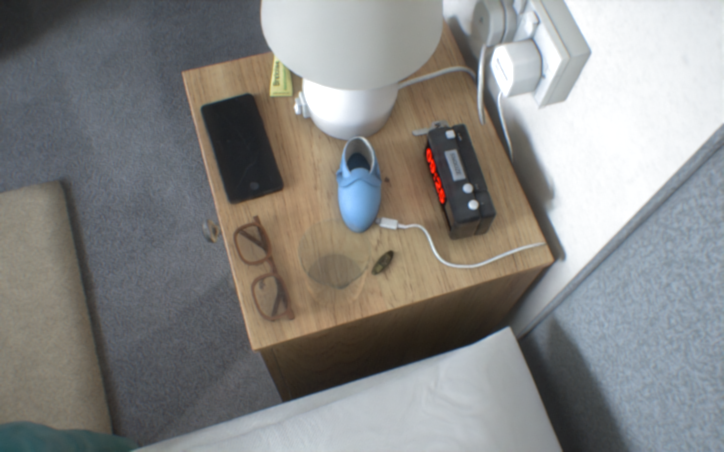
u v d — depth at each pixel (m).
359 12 0.608
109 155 1.463
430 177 0.841
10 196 1.403
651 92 0.578
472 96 0.906
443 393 0.596
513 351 0.643
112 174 1.445
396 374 0.733
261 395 1.275
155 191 1.434
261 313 0.759
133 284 1.350
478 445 0.561
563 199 0.794
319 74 0.680
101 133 1.484
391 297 0.788
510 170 0.863
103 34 1.590
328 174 0.849
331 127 0.840
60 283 1.333
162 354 1.297
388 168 0.856
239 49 1.591
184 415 1.254
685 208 0.437
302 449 0.567
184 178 1.450
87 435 0.844
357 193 0.796
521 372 0.626
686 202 0.435
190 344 1.307
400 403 0.593
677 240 0.453
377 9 0.608
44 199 1.404
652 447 0.551
